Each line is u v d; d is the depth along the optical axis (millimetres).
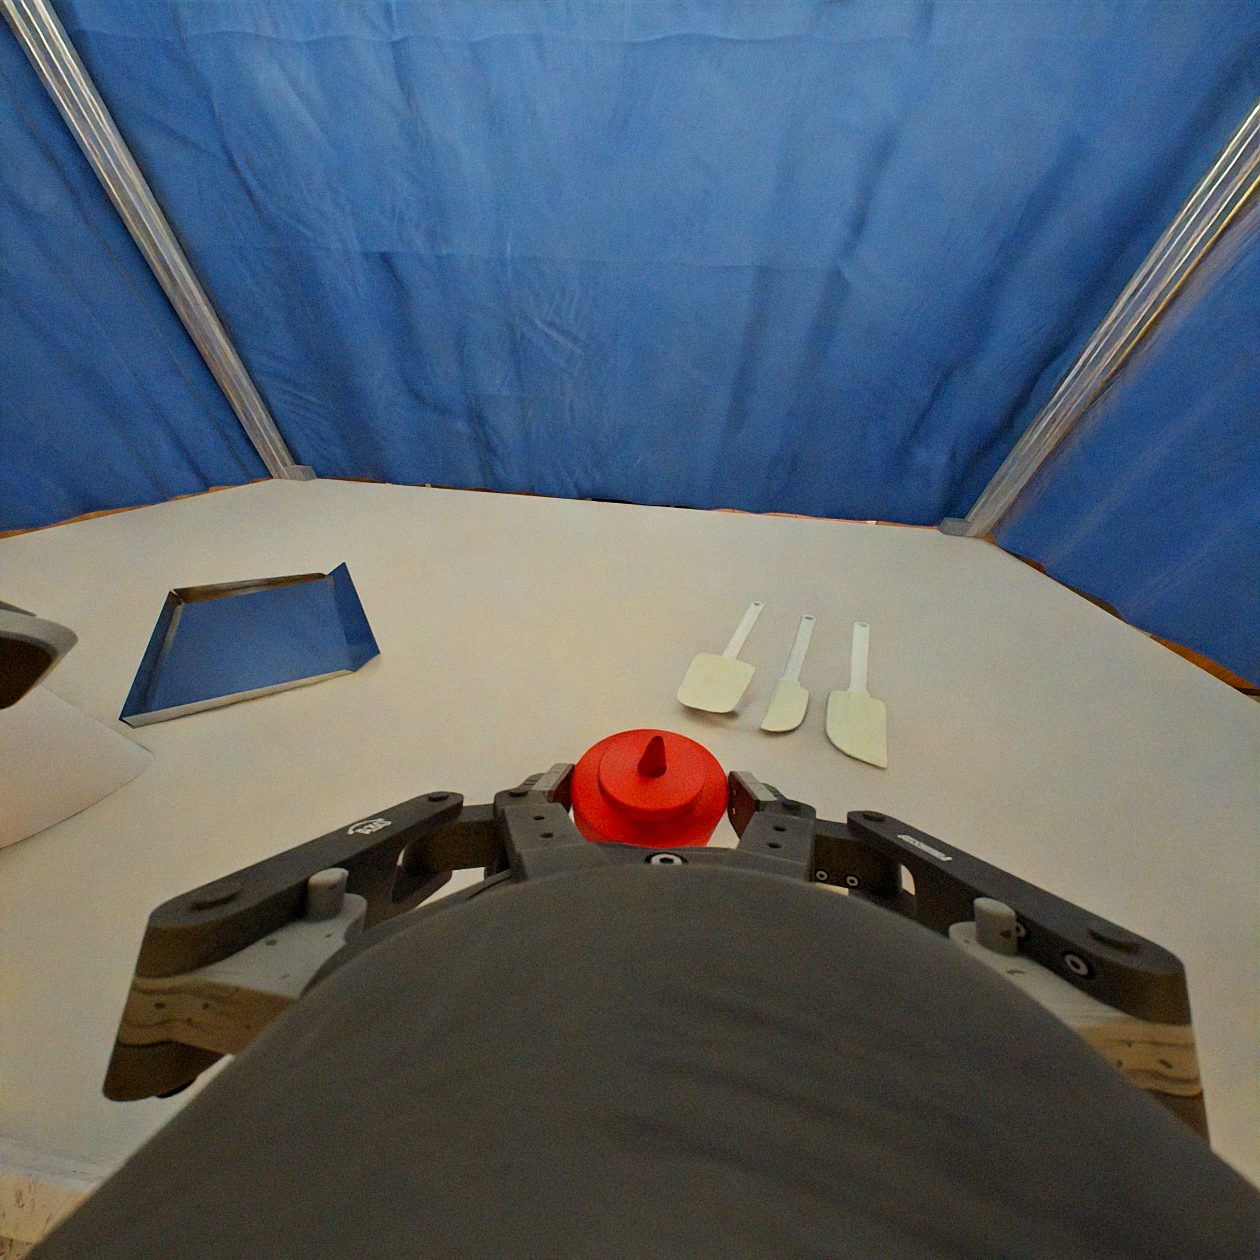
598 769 140
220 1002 51
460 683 386
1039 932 62
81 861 237
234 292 767
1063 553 693
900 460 840
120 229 690
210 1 538
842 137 558
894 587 628
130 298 701
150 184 674
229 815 265
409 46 548
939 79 522
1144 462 599
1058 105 520
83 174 643
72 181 634
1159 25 479
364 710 350
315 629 447
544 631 471
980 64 508
